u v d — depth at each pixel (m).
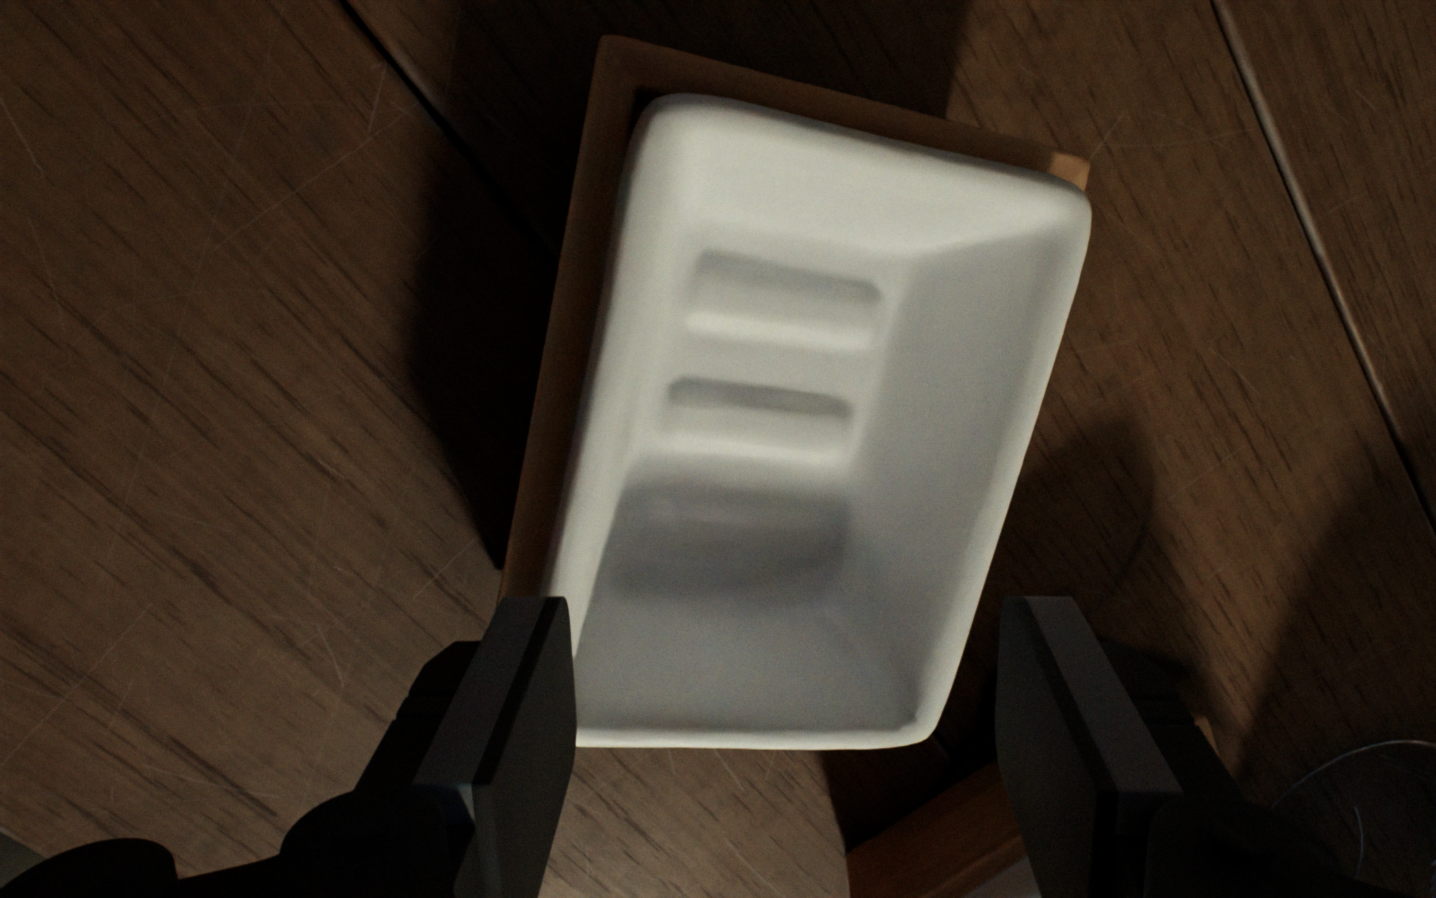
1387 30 0.272
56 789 0.220
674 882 0.279
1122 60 0.250
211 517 0.214
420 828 0.087
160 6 0.187
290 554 0.221
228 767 0.230
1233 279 0.280
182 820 0.231
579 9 0.208
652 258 0.177
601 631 0.214
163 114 0.191
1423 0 0.272
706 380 0.215
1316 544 0.319
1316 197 0.280
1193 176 0.266
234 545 0.217
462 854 0.092
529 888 0.109
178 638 0.219
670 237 0.190
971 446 0.215
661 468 0.218
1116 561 0.296
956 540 0.218
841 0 0.224
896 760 0.291
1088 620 0.299
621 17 0.211
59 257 0.193
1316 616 0.328
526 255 0.219
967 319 0.214
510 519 0.234
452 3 0.201
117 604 0.213
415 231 0.210
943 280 0.218
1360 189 0.284
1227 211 0.273
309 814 0.089
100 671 0.216
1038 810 0.111
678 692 0.210
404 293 0.213
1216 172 0.268
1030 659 0.113
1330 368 0.300
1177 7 0.251
